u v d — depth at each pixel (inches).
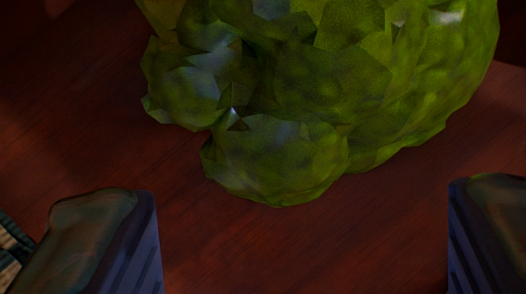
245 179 11.73
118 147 15.54
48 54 15.52
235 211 15.58
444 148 15.69
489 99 15.71
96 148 15.53
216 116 11.32
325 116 10.99
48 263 4.35
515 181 4.88
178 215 15.56
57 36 15.53
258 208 15.59
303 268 15.61
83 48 15.54
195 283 15.55
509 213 4.54
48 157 15.51
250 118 11.26
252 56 11.11
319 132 11.26
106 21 15.55
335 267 15.62
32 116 15.50
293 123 11.11
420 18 10.81
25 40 15.51
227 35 10.91
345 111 10.81
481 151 15.70
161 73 11.25
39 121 15.51
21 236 14.82
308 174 11.52
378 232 15.64
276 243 15.60
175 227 15.55
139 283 4.80
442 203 15.68
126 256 4.58
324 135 11.32
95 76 15.54
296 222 15.61
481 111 15.71
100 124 15.53
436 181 15.68
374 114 11.29
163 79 11.27
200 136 15.58
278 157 11.29
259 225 15.59
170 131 15.56
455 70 11.65
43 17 15.52
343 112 10.82
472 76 11.99
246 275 15.58
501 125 15.72
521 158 15.72
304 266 15.61
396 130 11.60
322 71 10.43
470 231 4.63
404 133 11.80
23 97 15.50
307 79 10.55
